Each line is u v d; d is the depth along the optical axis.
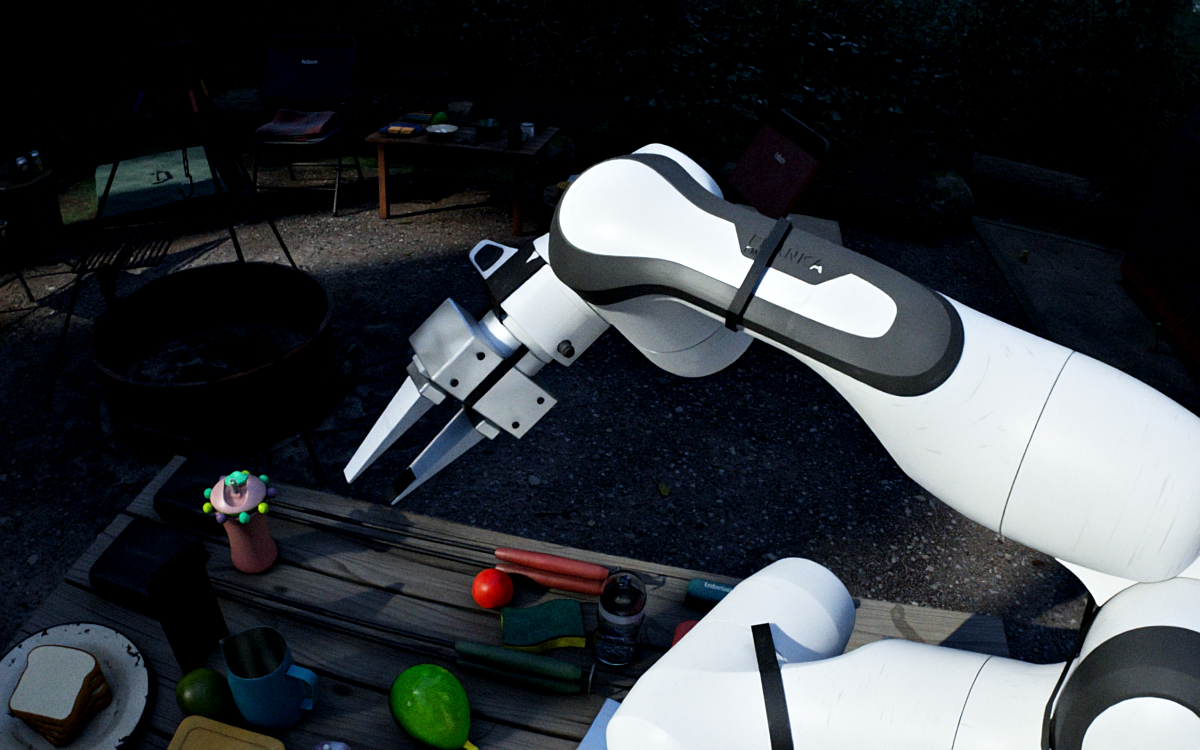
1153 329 3.557
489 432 0.641
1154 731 0.281
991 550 2.305
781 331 0.401
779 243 0.413
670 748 0.493
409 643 1.006
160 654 0.930
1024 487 0.362
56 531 2.013
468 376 0.581
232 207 4.090
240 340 2.798
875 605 1.120
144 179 4.172
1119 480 0.331
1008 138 6.955
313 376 2.541
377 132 3.949
